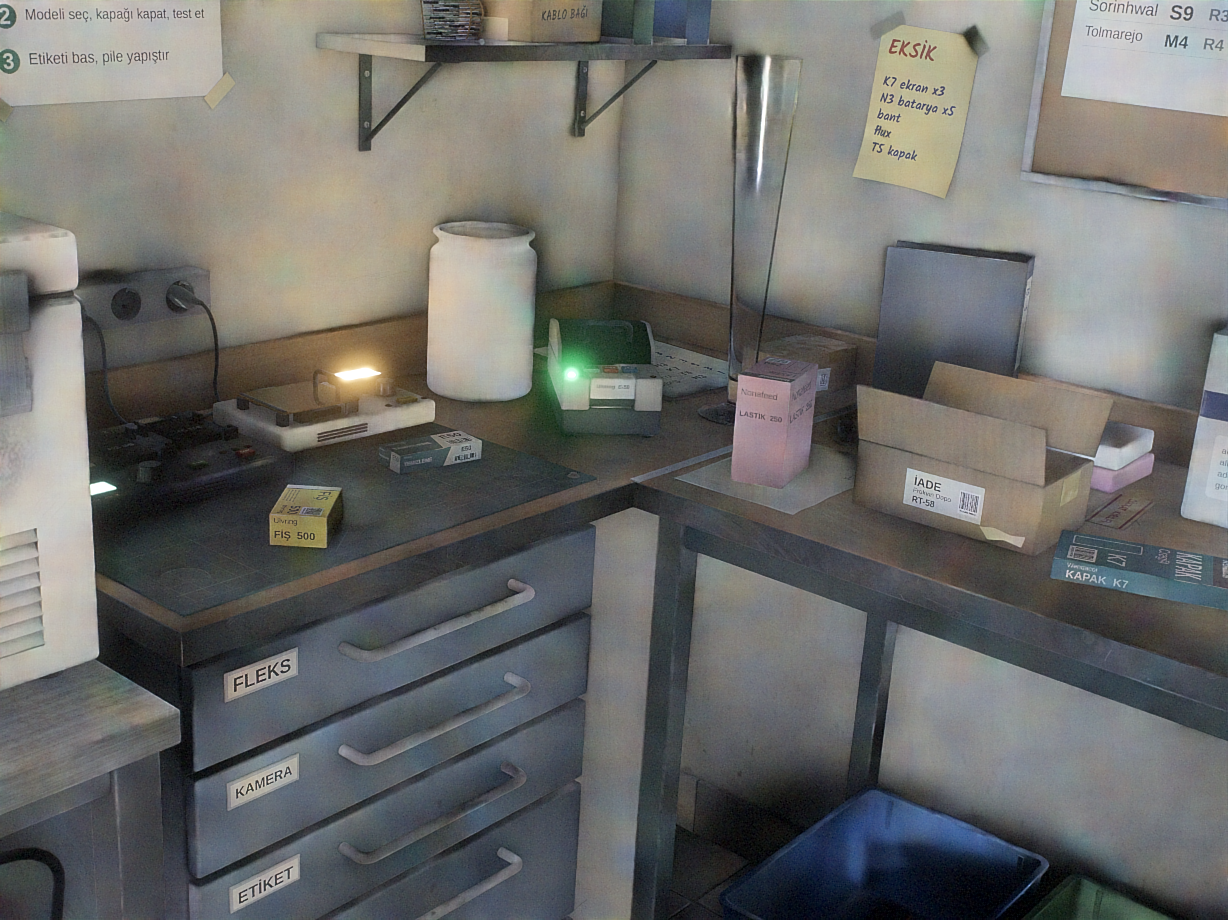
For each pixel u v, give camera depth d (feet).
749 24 7.118
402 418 5.846
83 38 5.374
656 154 7.637
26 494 3.561
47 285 3.471
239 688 4.385
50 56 5.296
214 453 5.213
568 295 7.616
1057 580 4.835
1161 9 5.820
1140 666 4.375
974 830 6.774
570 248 7.679
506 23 6.417
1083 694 6.681
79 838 4.897
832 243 7.061
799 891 6.692
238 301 6.179
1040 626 4.561
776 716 7.865
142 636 4.239
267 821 4.612
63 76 5.351
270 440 5.504
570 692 5.657
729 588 7.899
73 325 3.547
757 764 8.018
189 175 5.855
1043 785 6.906
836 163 6.960
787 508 5.333
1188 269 6.002
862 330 7.050
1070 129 6.159
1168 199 5.940
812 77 6.952
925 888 6.976
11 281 3.317
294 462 5.280
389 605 4.791
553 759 5.679
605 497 5.416
